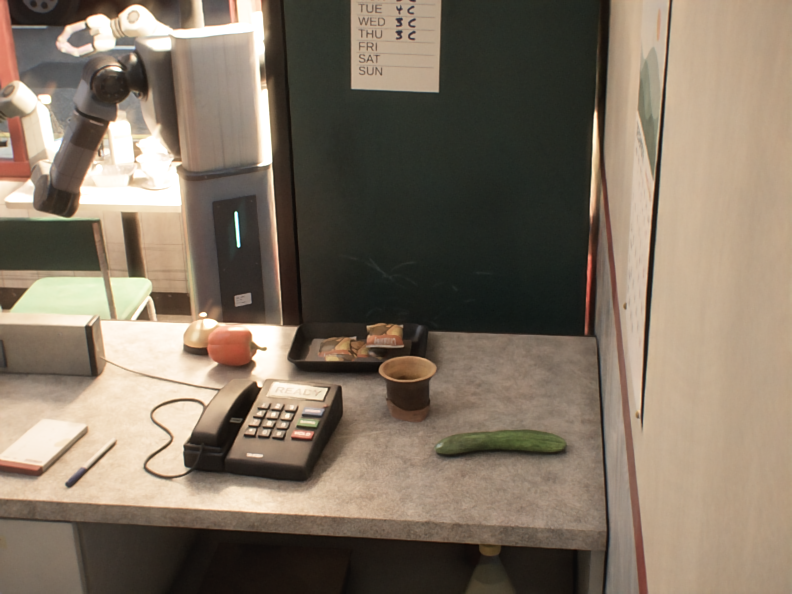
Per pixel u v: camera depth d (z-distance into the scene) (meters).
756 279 0.557
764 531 0.517
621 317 1.575
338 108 2.349
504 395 2.061
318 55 2.311
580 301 2.449
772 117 0.529
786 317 0.484
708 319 0.719
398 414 1.985
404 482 1.812
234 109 3.013
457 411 2.013
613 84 1.997
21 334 2.149
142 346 2.280
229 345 2.156
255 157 3.086
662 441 0.975
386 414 2.009
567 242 2.400
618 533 1.495
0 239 3.393
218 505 1.766
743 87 0.614
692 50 0.850
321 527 1.744
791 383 0.470
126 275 4.715
